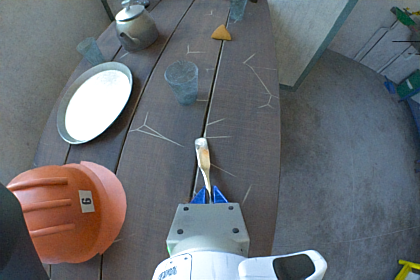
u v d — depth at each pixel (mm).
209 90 343
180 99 333
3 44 211
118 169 279
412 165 1078
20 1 200
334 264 806
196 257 81
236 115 324
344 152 1096
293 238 886
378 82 1458
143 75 357
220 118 321
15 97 320
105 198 253
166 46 394
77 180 216
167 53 383
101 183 264
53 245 137
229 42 404
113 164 283
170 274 71
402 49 1031
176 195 269
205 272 70
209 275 68
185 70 362
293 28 710
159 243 240
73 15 461
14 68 283
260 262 82
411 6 584
